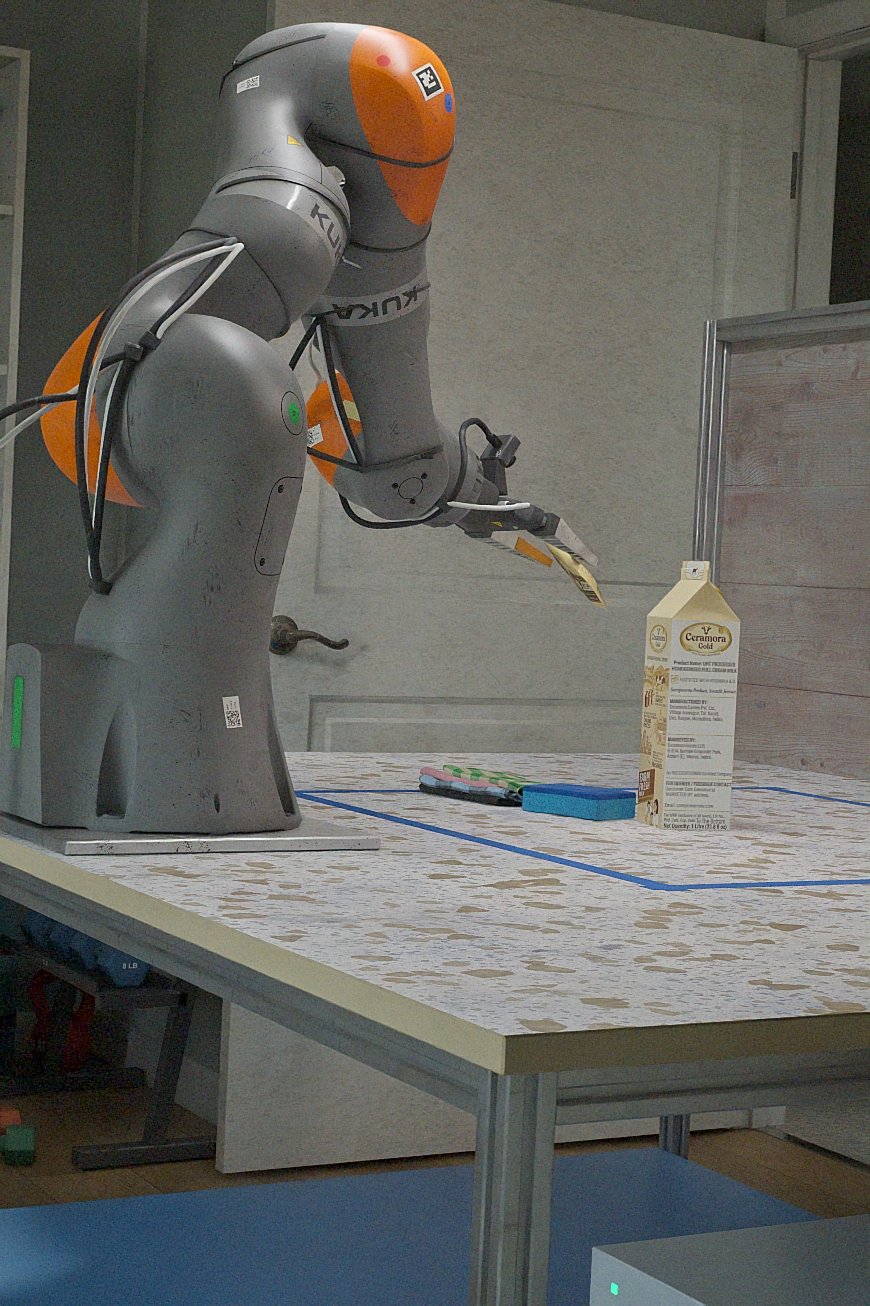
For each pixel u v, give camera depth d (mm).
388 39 2172
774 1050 1284
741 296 4204
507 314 3972
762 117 4205
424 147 2184
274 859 1872
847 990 1383
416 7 3853
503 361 3974
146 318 1981
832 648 3010
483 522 2534
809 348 3068
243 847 1904
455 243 3916
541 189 3991
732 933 1589
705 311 4170
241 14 4239
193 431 1917
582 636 4079
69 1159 3904
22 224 4170
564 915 1636
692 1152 4156
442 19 3878
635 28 4063
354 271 2268
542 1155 1226
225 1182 3806
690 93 4126
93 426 1952
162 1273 2574
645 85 4080
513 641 4012
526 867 1897
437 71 2180
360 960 1407
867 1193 3929
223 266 1999
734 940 1558
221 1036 3820
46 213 4622
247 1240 2715
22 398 4619
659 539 4149
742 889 1823
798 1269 2210
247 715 1961
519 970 1399
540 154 3986
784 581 3103
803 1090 1309
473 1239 1241
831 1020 1303
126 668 1934
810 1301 2112
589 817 2292
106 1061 4678
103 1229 2732
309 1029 1426
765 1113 4371
